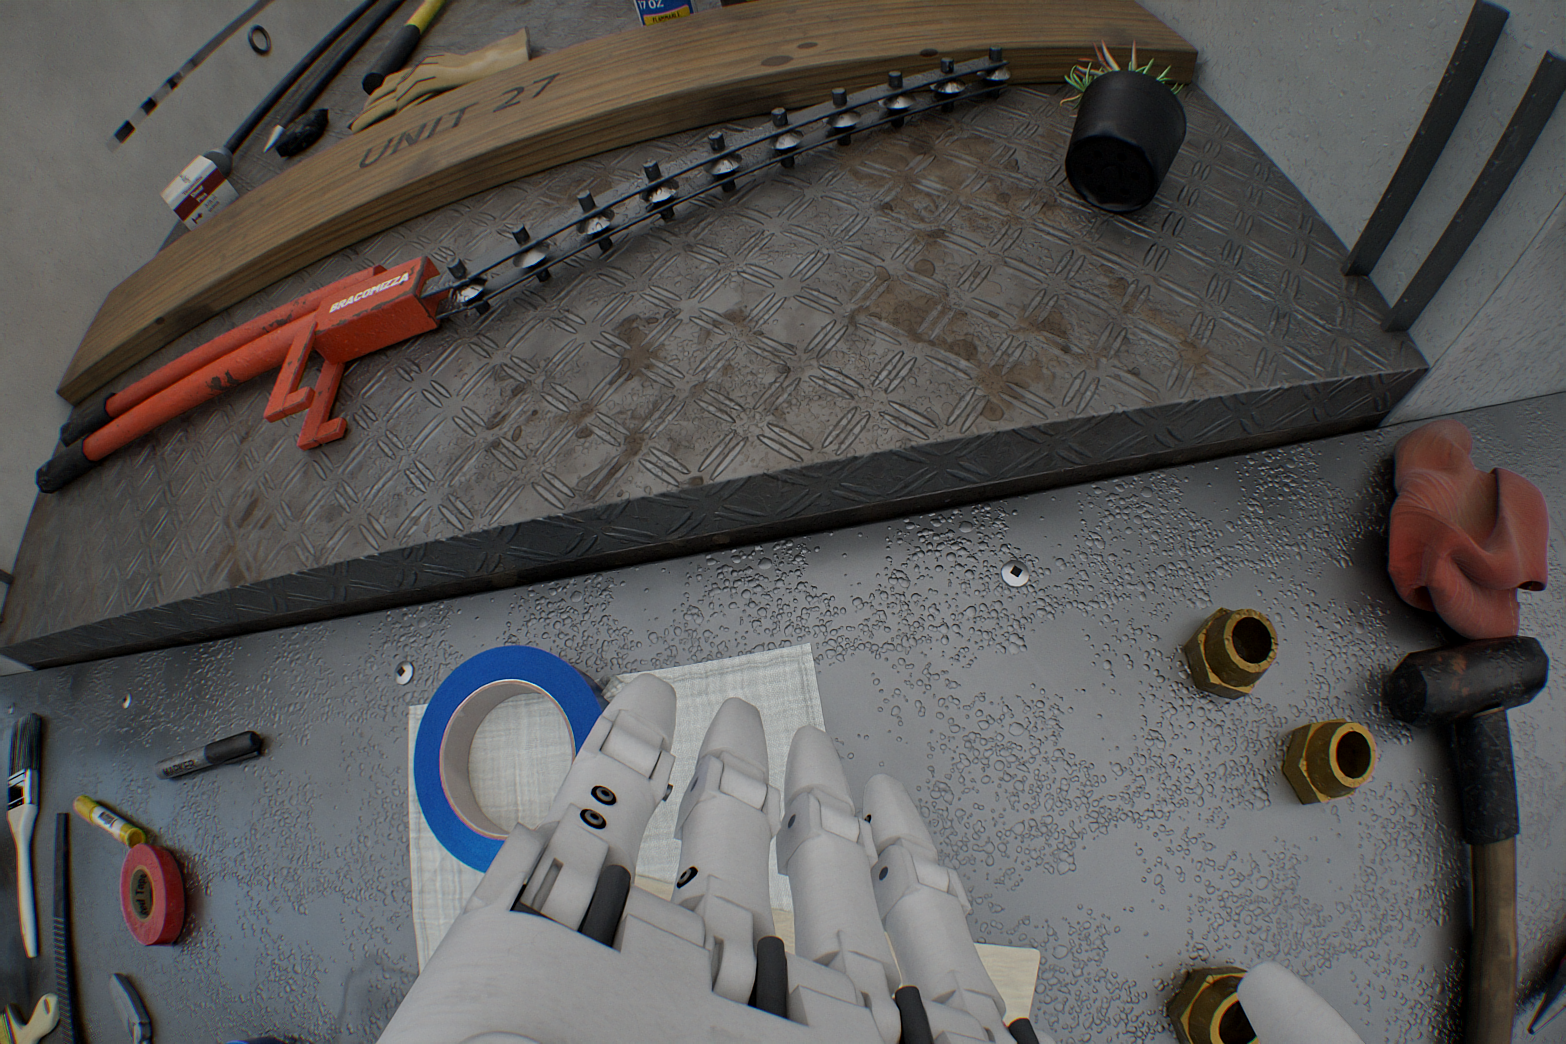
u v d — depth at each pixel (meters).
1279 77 0.334
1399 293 0.296
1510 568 0.219
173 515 0.361
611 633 0.342
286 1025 0.248
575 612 0.350
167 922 0.263
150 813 0.316
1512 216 0.189
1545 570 0.221
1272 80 0.342
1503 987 0.153
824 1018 0.054
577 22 0.633
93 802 0.310
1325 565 0.303
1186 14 0.403
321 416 0.358
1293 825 0.248
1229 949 0.229
